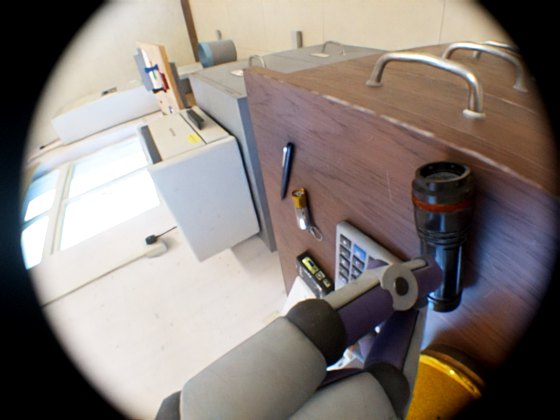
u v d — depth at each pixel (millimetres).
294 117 275
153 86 1805
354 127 202
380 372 73
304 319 77
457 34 650
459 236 132
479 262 152
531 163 117
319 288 388
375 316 84
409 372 75
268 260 932
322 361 69
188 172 610
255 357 66
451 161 138
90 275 927
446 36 681
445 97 249
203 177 642
